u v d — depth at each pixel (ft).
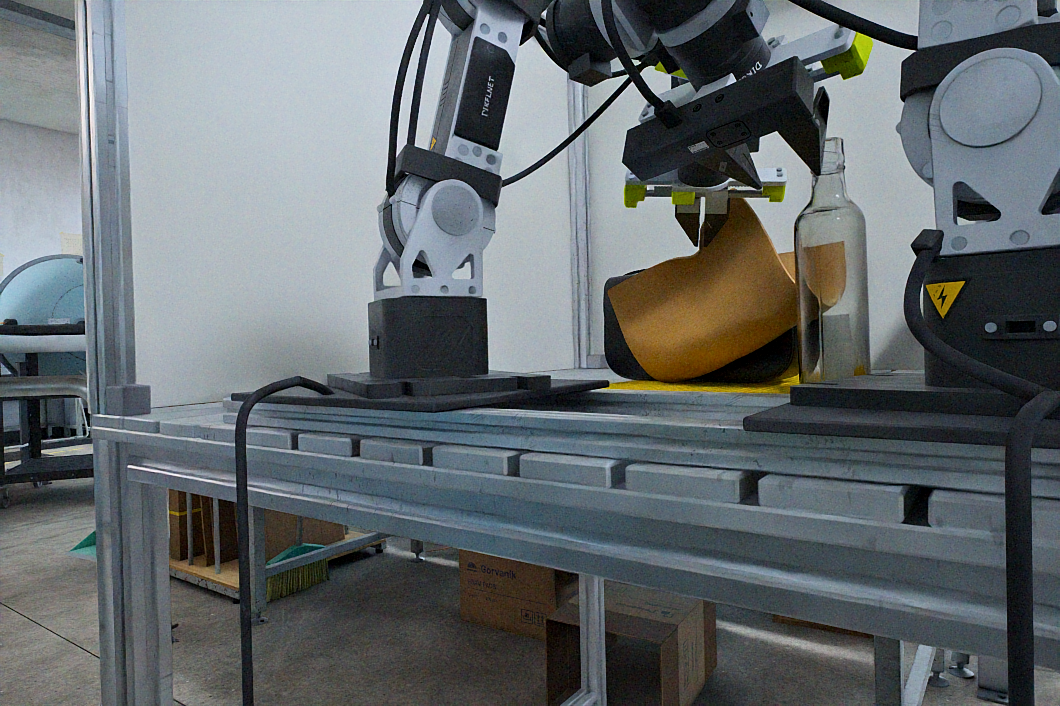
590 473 1.106
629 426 1.107
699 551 1.066
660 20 1.461
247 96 2.602
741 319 2.356
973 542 0.807
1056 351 0.907
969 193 1.006
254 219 2.619
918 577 0.869
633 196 2.407
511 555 1.244
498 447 1.267
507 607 6.976
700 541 1.036
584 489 1.113
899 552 0.854
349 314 2.986
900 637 0.883
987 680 5.612
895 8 3.451
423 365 1.613
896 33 1.042
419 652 6.586
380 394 1.405
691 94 1.665
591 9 1.490
